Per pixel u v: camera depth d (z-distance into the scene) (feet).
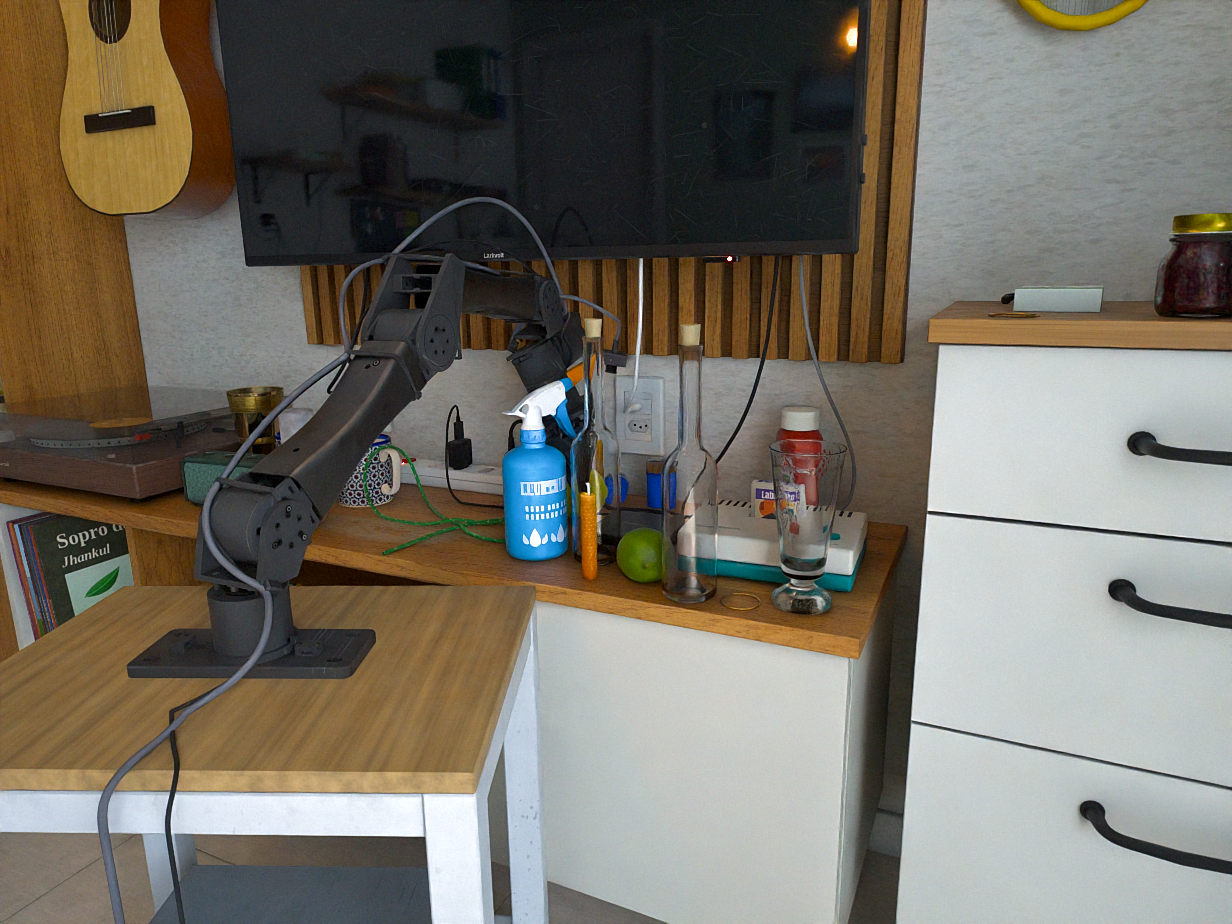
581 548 3.105
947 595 2.584
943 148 3.336
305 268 4.841
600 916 3.716
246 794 1.828
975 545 2.516
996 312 2.627
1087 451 2.329
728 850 3.006
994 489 2.458
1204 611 2.172
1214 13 2.881
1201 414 2.193
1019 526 2.449
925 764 2.733
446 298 2.817
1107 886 2.560
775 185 3.087
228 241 5.183
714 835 3.018
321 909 2.694
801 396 3.805
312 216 4.092
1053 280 3.266
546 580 3.104
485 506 4.064
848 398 3.713
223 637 2.222
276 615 2.259
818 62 2.932
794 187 3.059
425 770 1.801
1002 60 3.184
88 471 4.270
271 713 2.044
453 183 3.697
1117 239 3.145
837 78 2.916
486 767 1.955
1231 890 2.408
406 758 1.846
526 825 2.923
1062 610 2.447
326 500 2.398
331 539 3.621
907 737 3.931
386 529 3.747
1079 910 2.613
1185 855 2.310
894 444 3.668
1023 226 3.272
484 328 4.407
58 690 2.175
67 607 4.913
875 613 2.872
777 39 2.976
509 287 3.225
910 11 3.210
